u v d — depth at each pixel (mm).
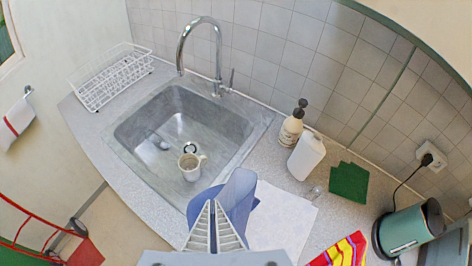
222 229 152
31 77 500
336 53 466
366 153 616
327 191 553
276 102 727
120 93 765
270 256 87
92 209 1211
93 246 1019
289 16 469
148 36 874
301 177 553
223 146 838
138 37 927
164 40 832
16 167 530
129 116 683
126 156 570
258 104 774
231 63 719
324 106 611
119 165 548
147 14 760
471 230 185
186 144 828
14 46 355
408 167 517
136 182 521
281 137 630
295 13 453
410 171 518
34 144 639
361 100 509
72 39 630
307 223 483
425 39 113
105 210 1233
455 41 81
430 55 278
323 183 570
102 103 719
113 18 782
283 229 471
